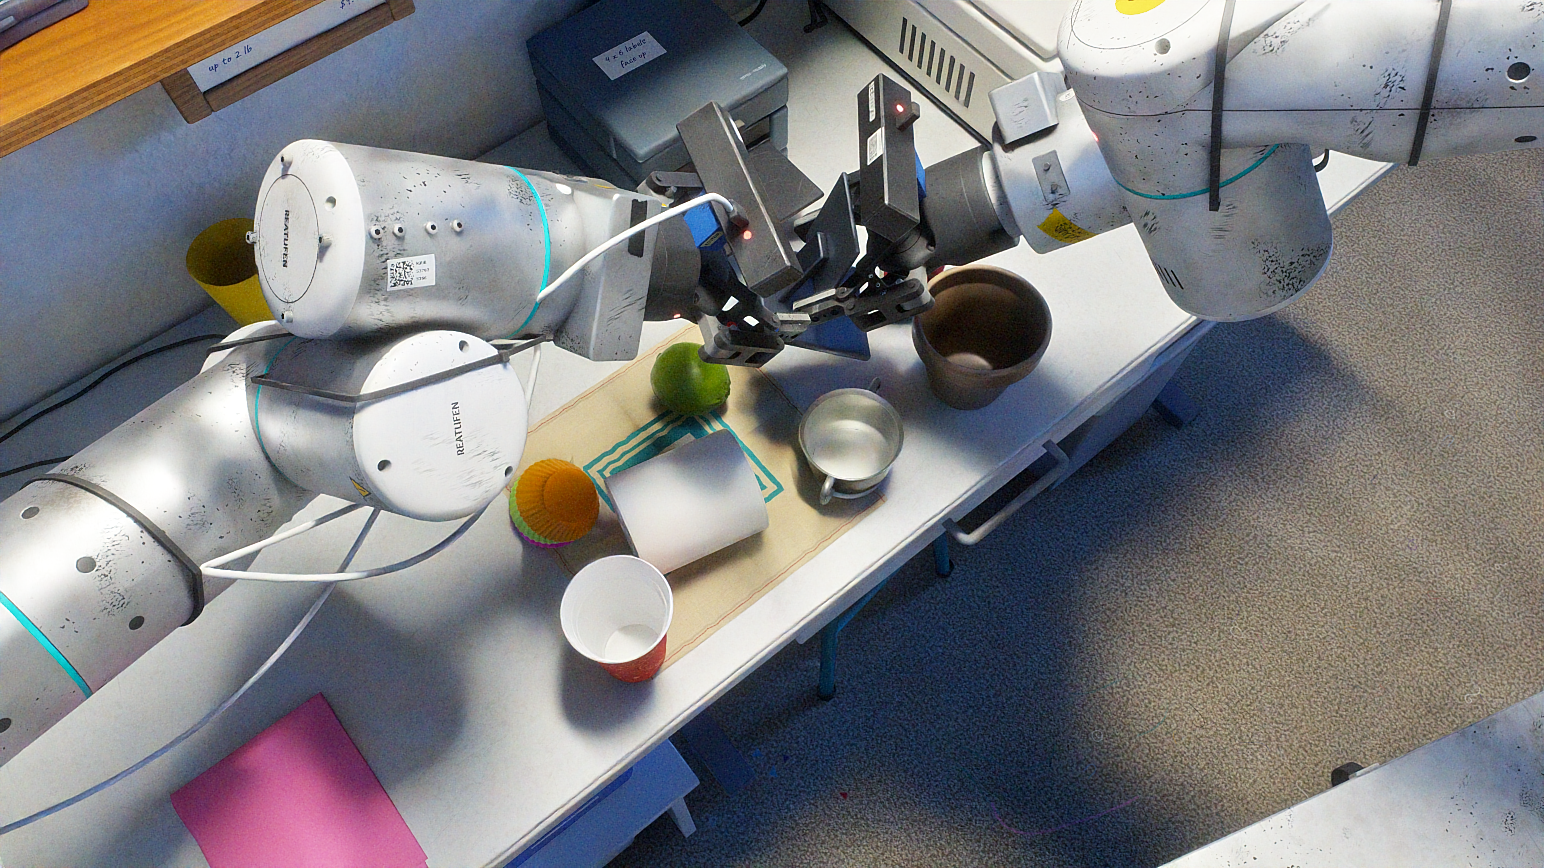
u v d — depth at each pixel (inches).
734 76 39.64
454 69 41.36
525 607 35.61
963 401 37.79
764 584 35.87
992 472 37.96
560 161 44.63
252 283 37.54
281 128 38.36
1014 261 42.06
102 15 24.49
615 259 24.25
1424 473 69.55
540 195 23.94
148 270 38.93
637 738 33.58
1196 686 63.20
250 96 36.74
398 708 34.08
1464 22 18.43
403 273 21.30
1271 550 67.15
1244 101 20.81
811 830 59.62
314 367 23.01
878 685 63.37
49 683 20.96
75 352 39.37
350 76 38.67
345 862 31.89
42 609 20.75
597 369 39.89
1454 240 78.29
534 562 36.35
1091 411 43.12
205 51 24.69
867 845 59.23
